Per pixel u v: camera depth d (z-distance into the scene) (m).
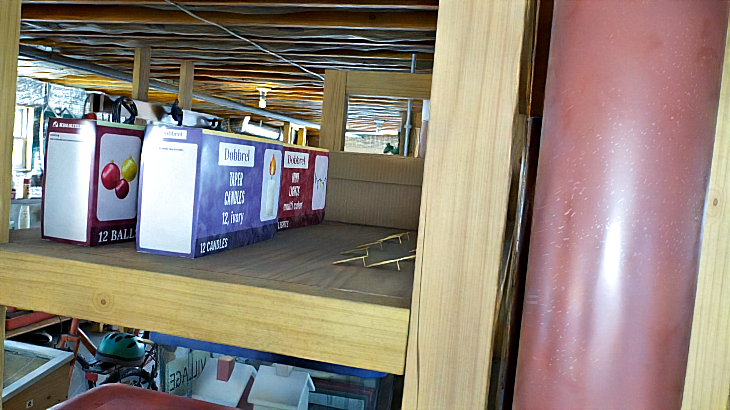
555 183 0.326
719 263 0.421
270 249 0.713
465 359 0.459
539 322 0.331
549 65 0.344
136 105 3.084
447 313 0.461
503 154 0.446
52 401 2.297
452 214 0.457
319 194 1.033
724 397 0.423
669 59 0.294
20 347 2.396
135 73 3.117
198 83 4.636
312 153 0.984
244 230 0.712
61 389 2.339
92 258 0.562
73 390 4.313
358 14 2.273
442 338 0.463
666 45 0.294
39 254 0.558
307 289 0.509
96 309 0.542
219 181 0.637
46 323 5.051
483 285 0.453
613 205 0.303
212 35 2.644
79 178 0.617
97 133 0.612
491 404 1.255
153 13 2.493
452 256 0.459
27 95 5.448
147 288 0.527
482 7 0.446
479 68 0.448
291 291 0.496
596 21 0.307
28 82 5.444
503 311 1.572
